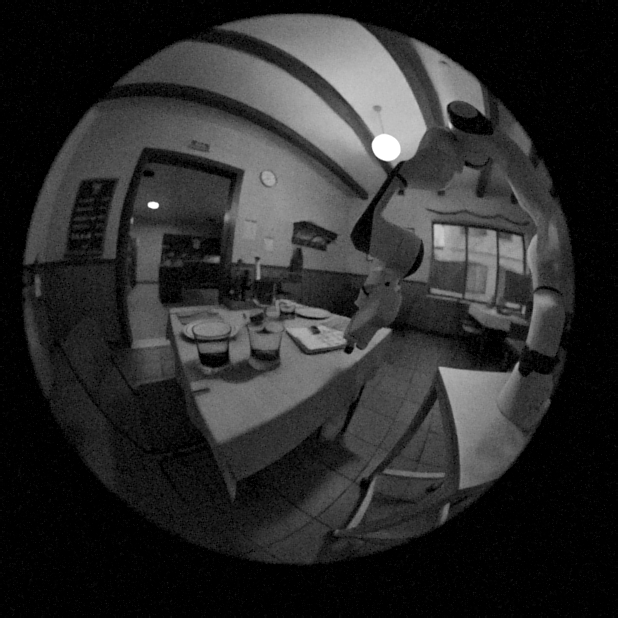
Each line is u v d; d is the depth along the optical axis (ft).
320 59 1.505
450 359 5.266
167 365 3.982
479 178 4.162
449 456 0.297
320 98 3.468
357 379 1.468
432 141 0.627
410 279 9.743
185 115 3.415
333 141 6.172
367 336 0.931
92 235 2.478
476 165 0.575
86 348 0.634
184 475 1.054
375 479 1.077
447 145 0.568
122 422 1.325
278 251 8.644
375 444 2.206
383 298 0.872
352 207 12.561
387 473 1.128
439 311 8.305
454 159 0.607
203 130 4.386
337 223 12.120
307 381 1.106
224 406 0.750
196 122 3.980
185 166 4.888
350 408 2.545
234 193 6.350
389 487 1.090
